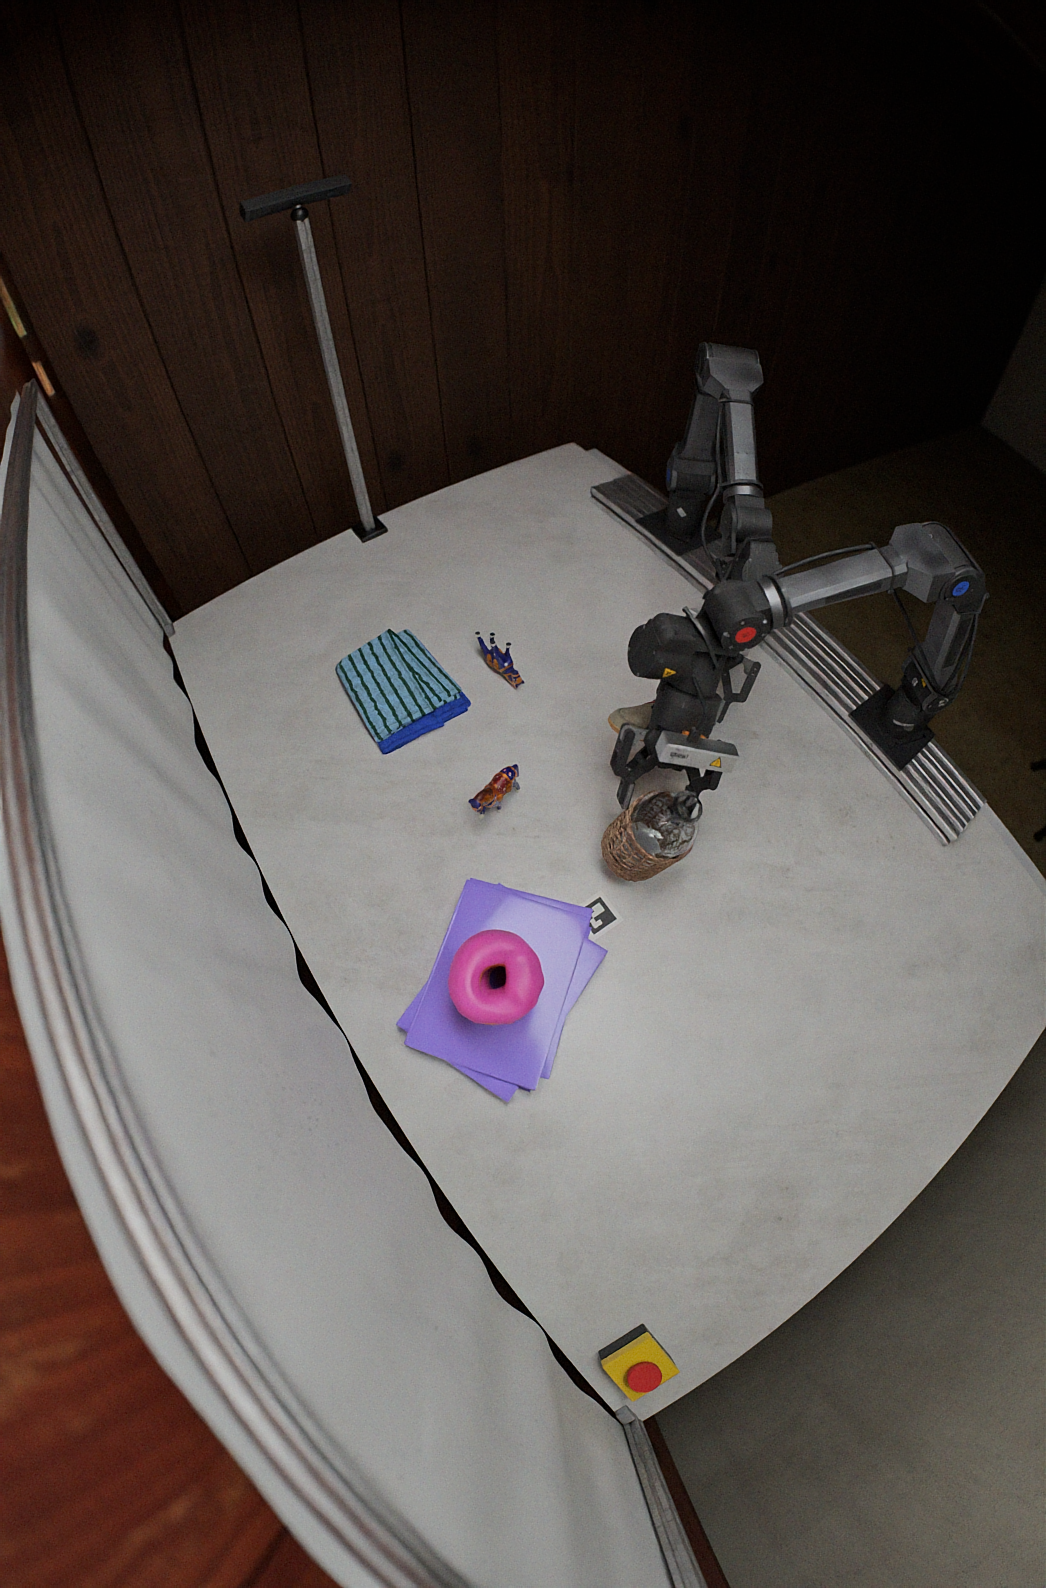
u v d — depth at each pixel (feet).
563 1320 1.871
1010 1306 1.690
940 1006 2.368
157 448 3.013
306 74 1.508
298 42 1.302
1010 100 2.278
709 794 2.907
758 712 3.120
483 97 2.021
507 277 3.327
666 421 5.419
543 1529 0.647
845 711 2.964
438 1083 2.346
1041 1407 0.979
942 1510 0.834
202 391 2.904
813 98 2.446
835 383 6.203
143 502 3.238
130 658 2.440
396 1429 0.694
